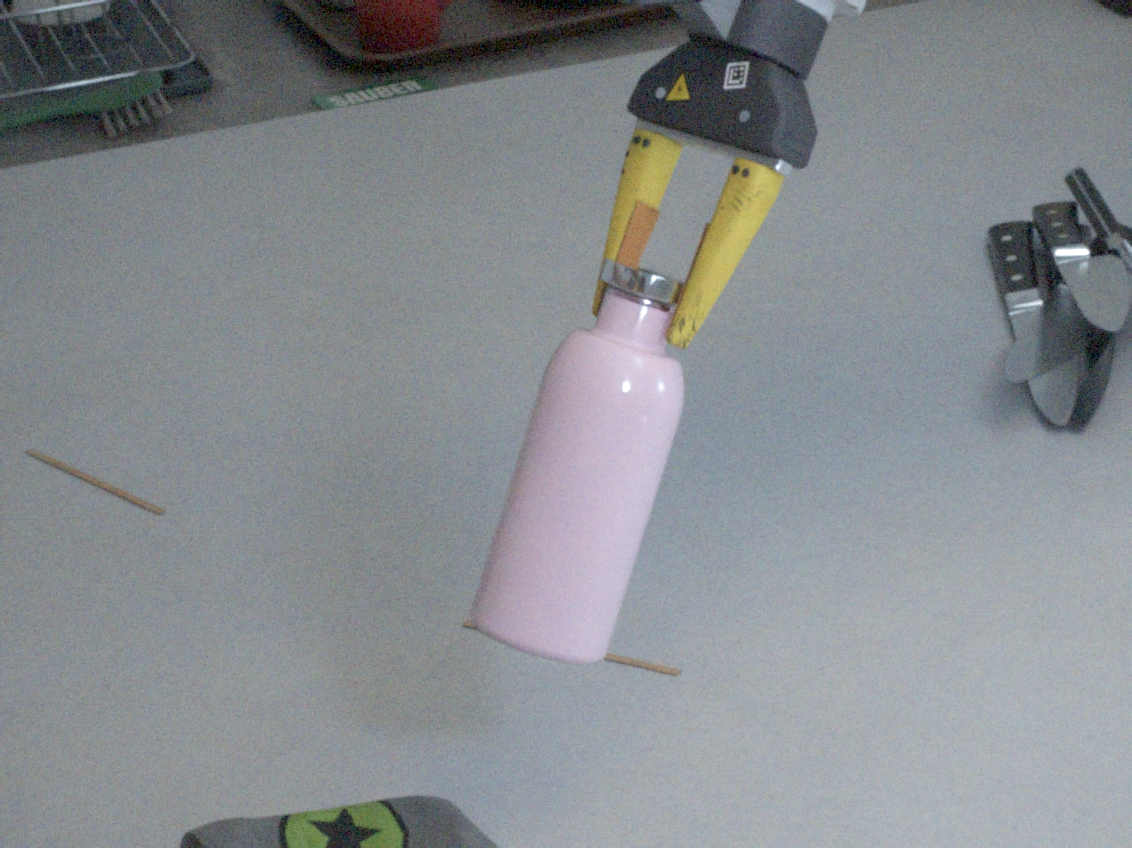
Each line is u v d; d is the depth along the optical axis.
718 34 1.289
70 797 1.460
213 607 1.626
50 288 2.053
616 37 2.603
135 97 2.439
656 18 2.638
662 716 1.495
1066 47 2.380
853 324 1.916
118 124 2.457
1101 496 1.681
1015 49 2.383
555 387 1.302
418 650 1.570
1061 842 1.374
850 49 2.408
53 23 2.642
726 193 1.291
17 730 1.521
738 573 1.625
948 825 1.392
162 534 1.709
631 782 1.442
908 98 2.295
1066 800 1.405
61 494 1.763
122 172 2.253
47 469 1.795
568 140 2.256
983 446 1.746
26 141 2.453
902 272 1.988
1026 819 1.392
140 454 1.806
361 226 2.123
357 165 2.235
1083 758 1.437
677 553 1.650
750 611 1.586
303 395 1.869
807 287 1.975
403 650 1.571
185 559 1.679
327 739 1.495
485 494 1.730
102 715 1.530
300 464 1.780
